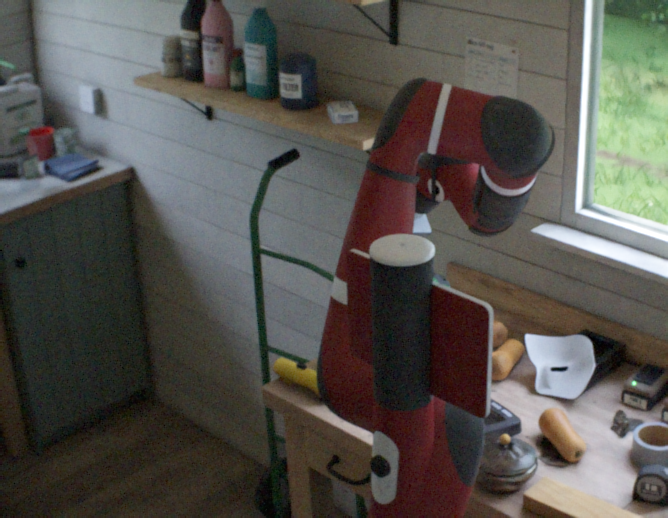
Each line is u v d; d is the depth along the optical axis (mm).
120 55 3328
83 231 3423
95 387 3649
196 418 3749
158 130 3316
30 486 3400
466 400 1420
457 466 1505
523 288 2536
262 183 2780
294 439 2320
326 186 2878
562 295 2474
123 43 3295
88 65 3477
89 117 3576
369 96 2660
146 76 2971
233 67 2776
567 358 2286
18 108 3554
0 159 3576
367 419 1578
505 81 2369
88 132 3611
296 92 2625
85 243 3443
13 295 3273
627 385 2208
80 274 3464
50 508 3302
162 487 3433
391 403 1442
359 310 1508
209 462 3567
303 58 2608
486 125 1546
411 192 1600
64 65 3585
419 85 1564
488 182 1705
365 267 1471
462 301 1367
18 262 3223
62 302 3437
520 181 1652
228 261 3292
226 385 3540
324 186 2883
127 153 3482
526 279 2529
